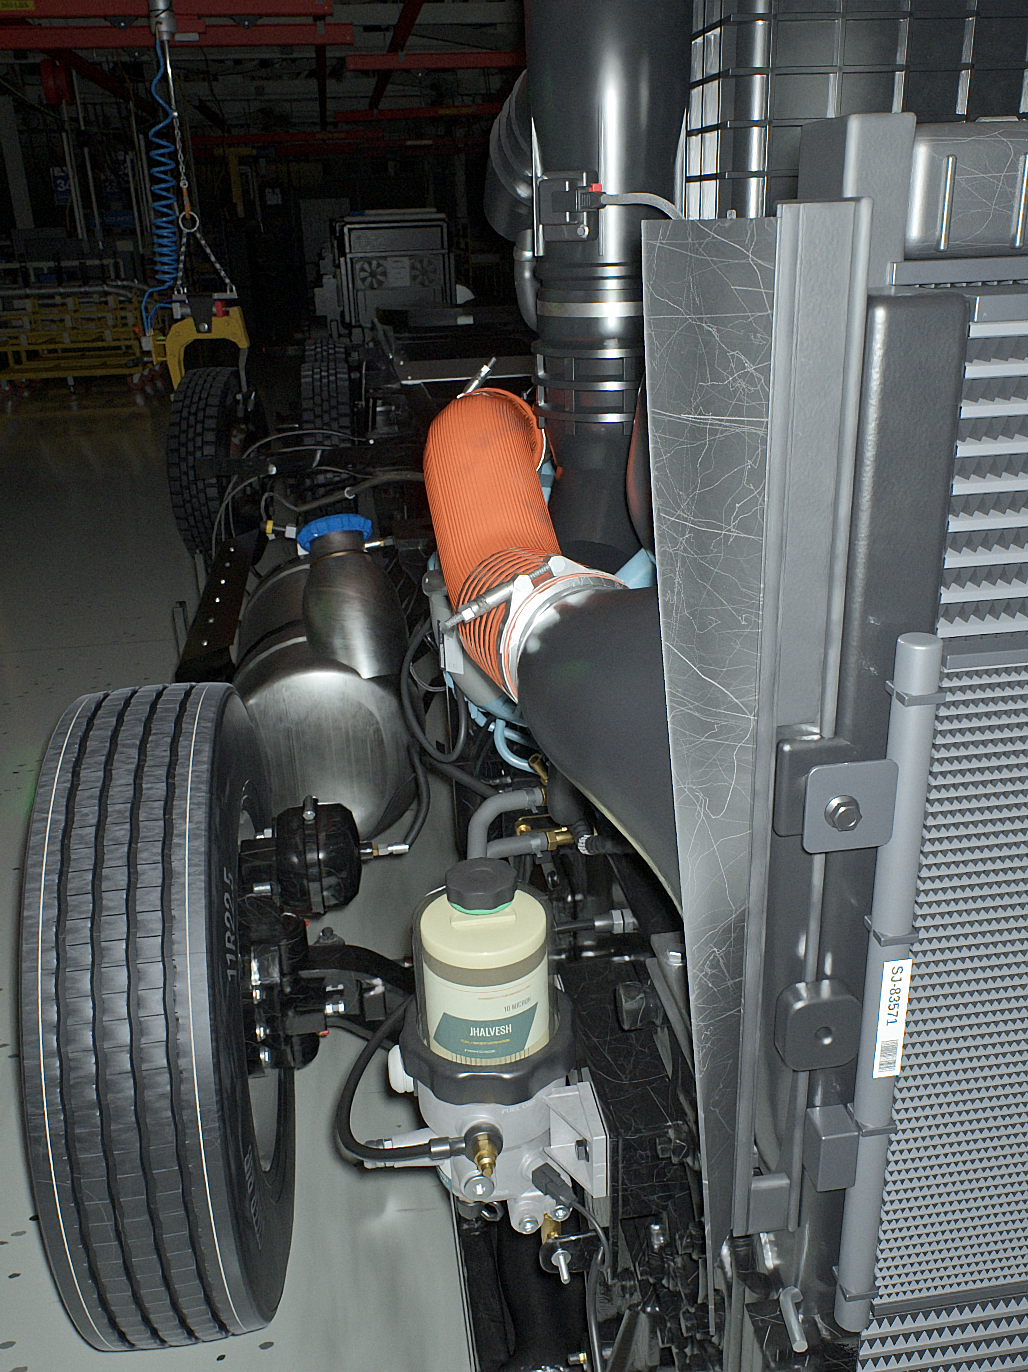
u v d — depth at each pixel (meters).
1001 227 0.569
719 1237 0.692
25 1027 1.468
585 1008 1.156
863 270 0.508
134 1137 1.470
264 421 6.459
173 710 1.781
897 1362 0.777
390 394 4.956
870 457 0.536
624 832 0.706
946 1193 0.690
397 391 5.035
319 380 5.898
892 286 0.565
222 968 1.543
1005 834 0.601
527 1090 1.020
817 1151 0.663
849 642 0.571
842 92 1.013
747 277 0.522
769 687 0.580
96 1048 1.479
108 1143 1.482
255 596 3.288
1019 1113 0.674
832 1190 0.702
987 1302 0.769
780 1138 0.712
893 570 0.558
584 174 1.078
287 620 2.879
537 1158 1.087
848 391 0.528
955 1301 0.717
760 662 0.575
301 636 2.713
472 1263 1.730
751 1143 0.689
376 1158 1.032
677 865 0.675
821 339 0.524
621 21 1.039
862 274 0.508
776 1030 0.646
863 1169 0.666
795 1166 0.696
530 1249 1.717
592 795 0.709
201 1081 1.484
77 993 1.478
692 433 0.571
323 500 3.421
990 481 0.553
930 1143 0.668
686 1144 0.924
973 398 0.541
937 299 0.516
